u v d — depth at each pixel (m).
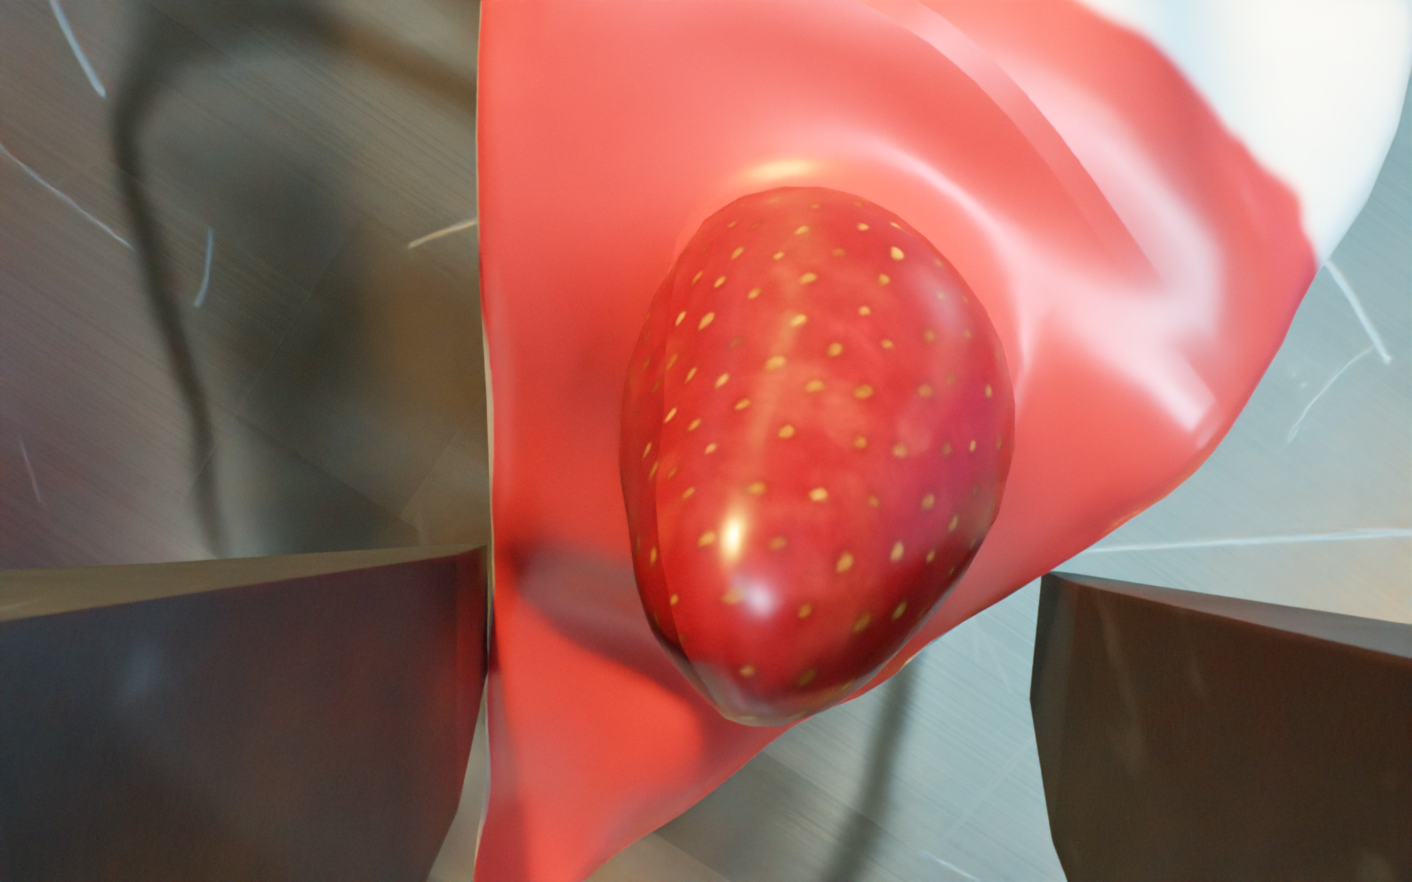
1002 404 0.118
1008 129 0.126
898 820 0.225
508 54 0.126
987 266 0.127
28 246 0.210
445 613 0.129
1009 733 0.219
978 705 0.218
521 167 0.128
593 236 0.129
